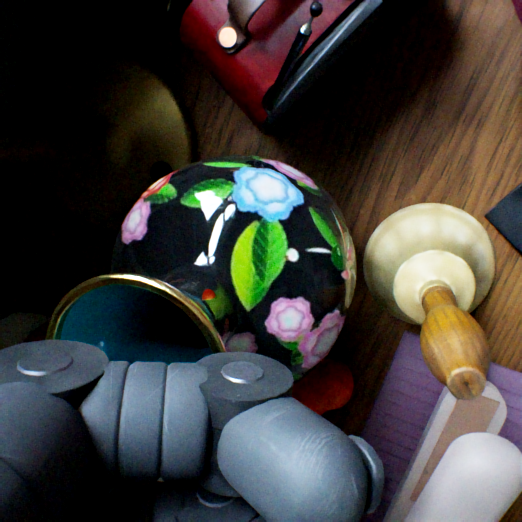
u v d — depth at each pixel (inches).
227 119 12.66
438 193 11.90
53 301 15.47
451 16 10.88
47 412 2.91
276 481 2.90
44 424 2.82
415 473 12.93
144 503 3.57
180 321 11.28
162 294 5.40
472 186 11.68
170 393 3.35
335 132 12.11
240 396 3.33
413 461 12.98
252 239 7.60
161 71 12.75
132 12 12.53
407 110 11.59
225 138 12.80
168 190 8.09
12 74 14.10
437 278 10.04
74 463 2.92
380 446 13.92
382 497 14.33
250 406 3.31
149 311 7.38
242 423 3.25
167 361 7.31
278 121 9.66
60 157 10.89
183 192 7.93
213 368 3.69
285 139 12.44
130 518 3.46
